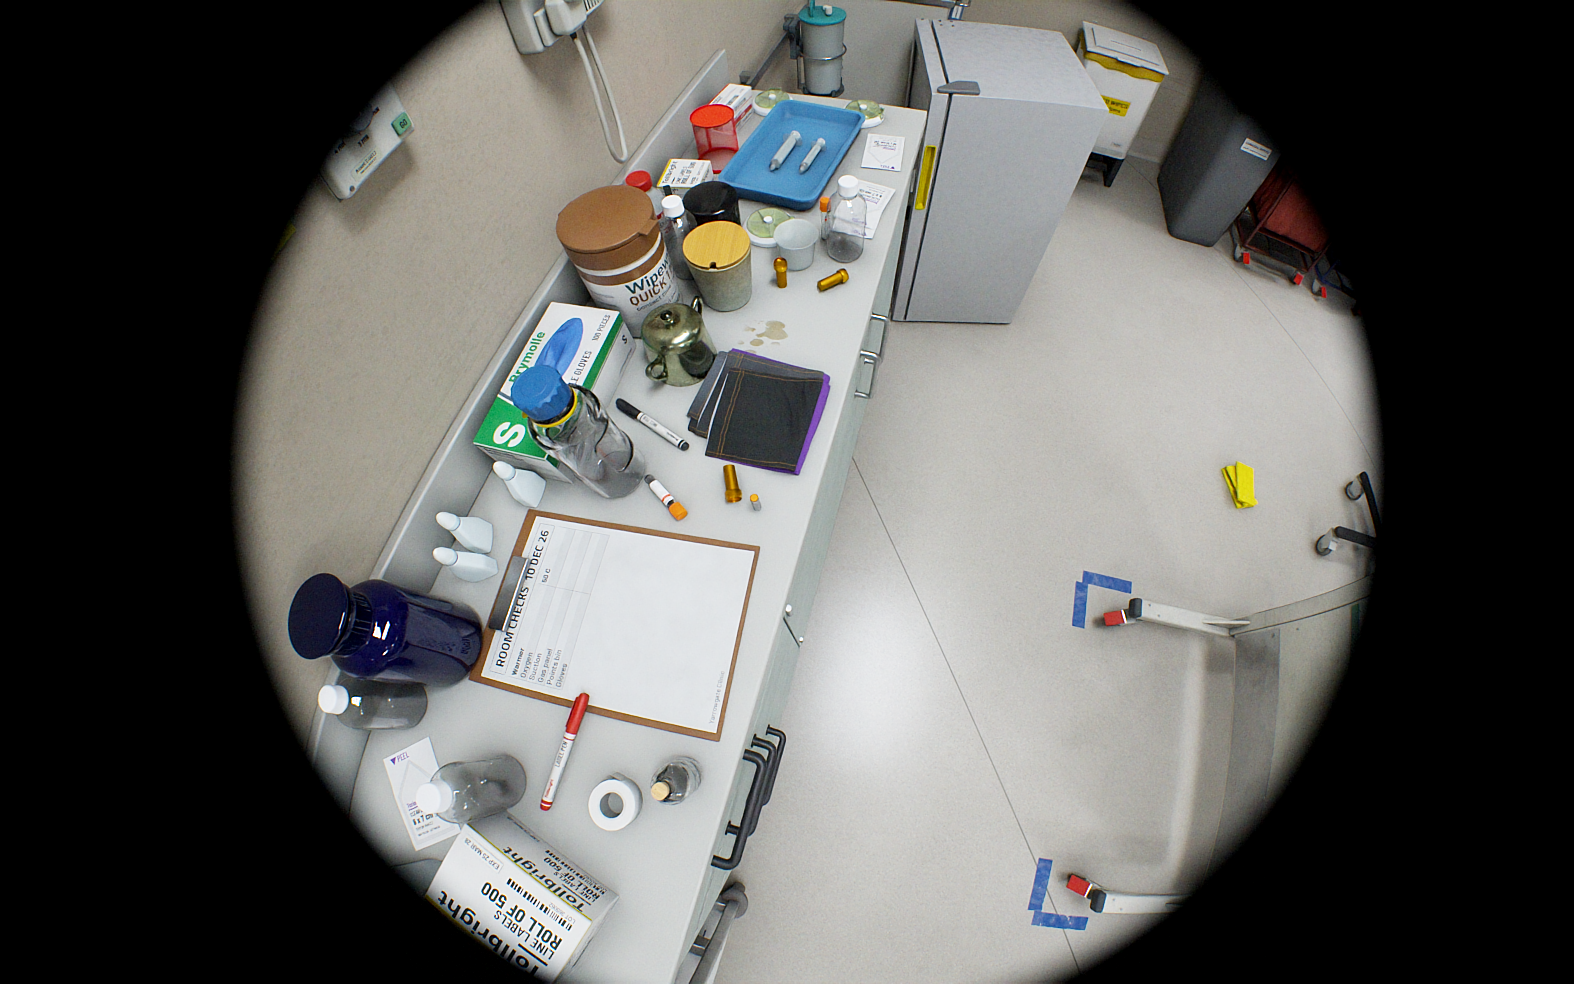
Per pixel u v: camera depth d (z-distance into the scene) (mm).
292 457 412
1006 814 1227
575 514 649
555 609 594
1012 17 1956
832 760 1301
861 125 932
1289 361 1794
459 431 605
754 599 598
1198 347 1824
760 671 565
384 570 532
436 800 394
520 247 648
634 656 570
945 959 1083
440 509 600
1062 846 1185
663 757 529
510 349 658
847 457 1311
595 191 642
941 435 1692
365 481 504
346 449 473
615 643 576
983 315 1830
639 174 732
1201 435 1666
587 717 547
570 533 634
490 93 515
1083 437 1674
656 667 565
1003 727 1318
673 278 731
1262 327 1866
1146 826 1187
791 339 757
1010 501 1588
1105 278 1974
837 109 955
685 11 831
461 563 564
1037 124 1158
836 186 902
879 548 1537
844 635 1435
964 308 1802
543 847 477
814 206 880
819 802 1258
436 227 511
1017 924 1110
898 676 1384
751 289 783
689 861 485
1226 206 1845
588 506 654
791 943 1115
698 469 671
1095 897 1007
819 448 679
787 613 756
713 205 759
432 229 507
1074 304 1917
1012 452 1658
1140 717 1308
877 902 1152
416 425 558
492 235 594
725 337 762
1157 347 1825
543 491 662
